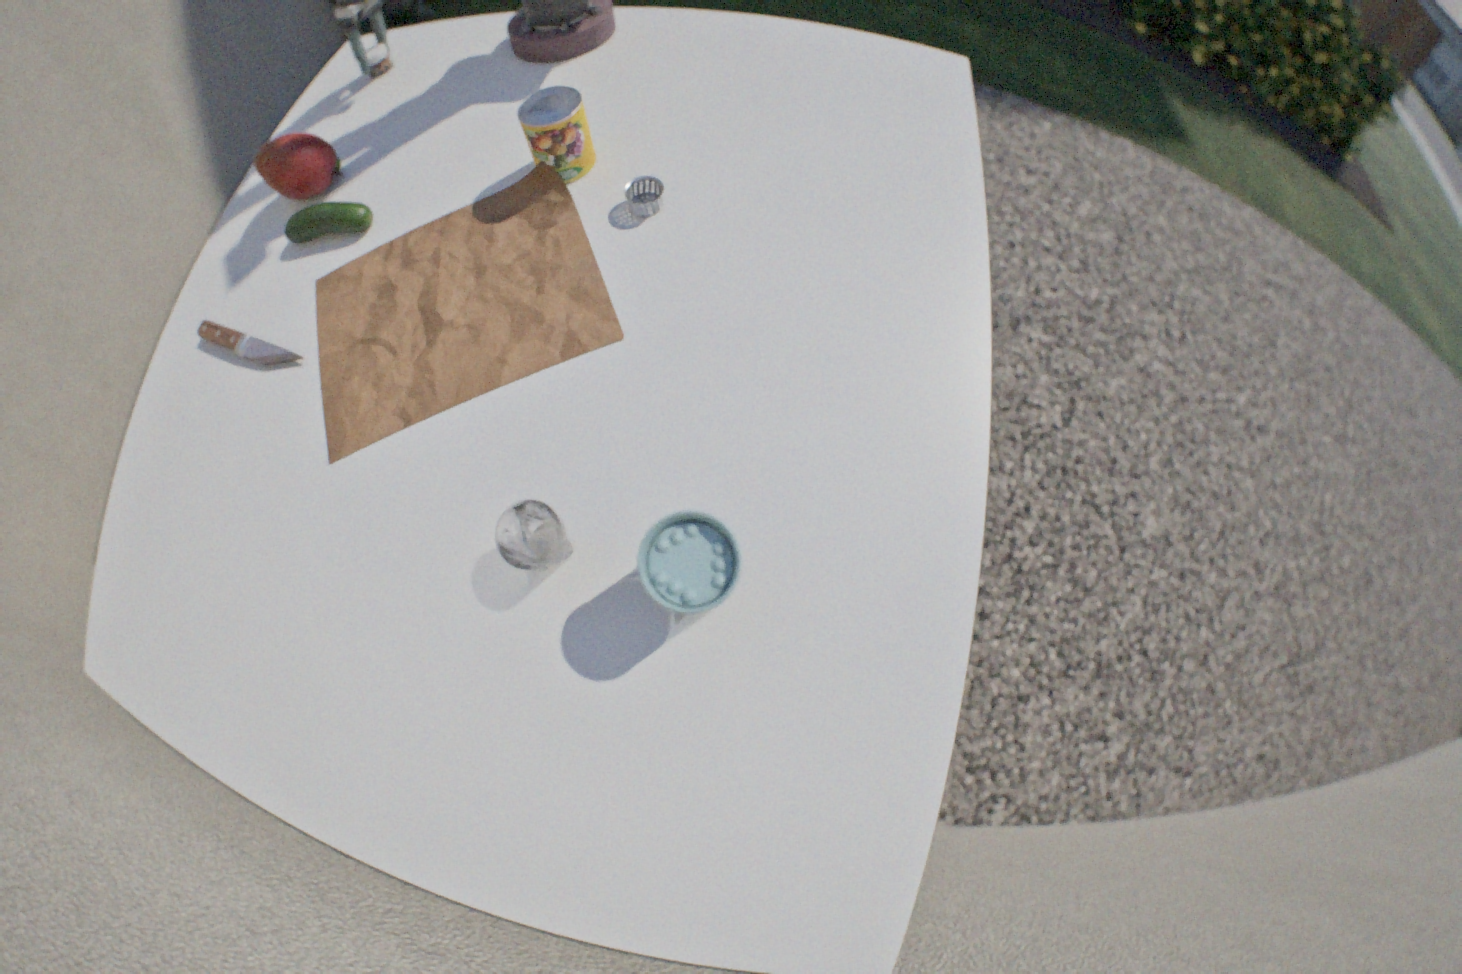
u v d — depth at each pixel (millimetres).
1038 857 947
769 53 690
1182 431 1432
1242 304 1566
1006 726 1244
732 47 693
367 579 512
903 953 580
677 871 454
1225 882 643
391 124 665
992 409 1433
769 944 435
